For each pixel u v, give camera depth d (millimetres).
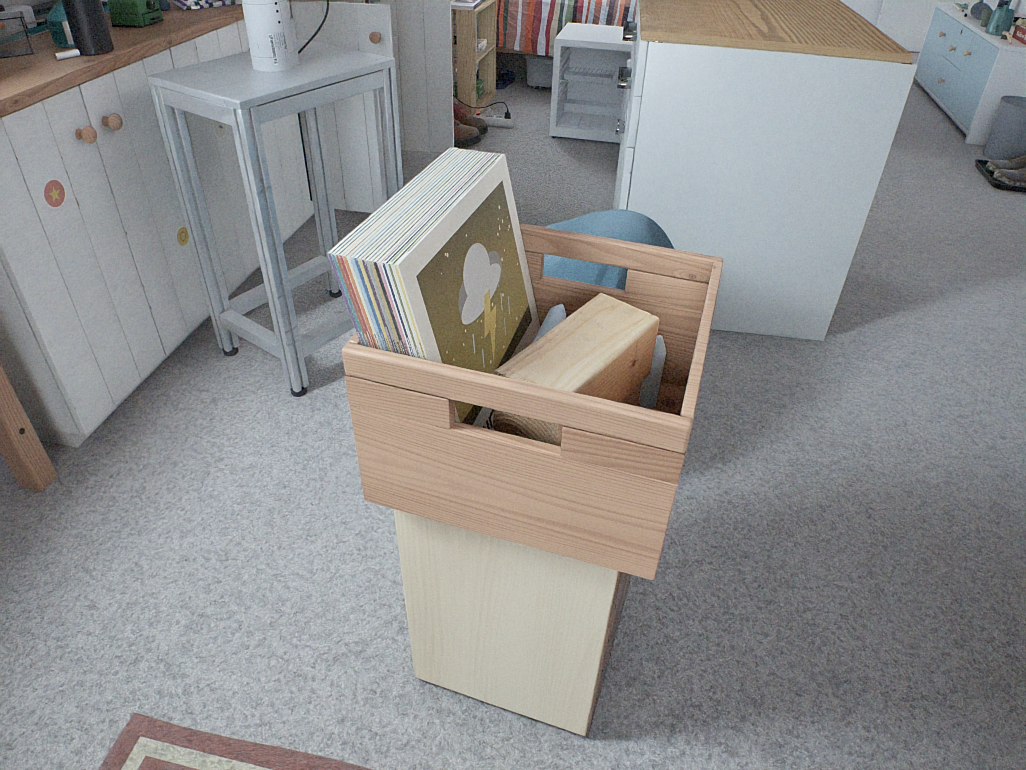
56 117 1328
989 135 3291
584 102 3412
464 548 906
